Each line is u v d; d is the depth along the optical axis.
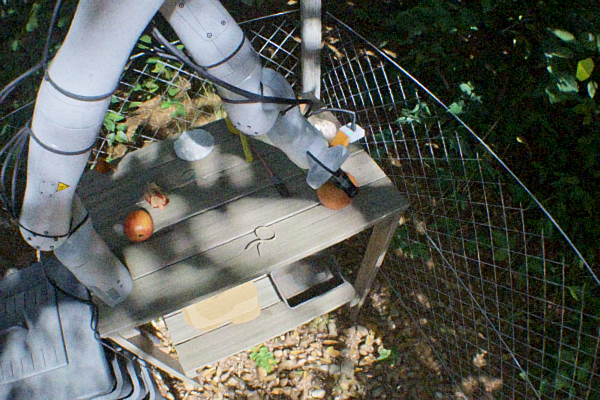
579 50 0.686
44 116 0.302
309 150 0.609
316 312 1.250
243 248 0.757
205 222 0.798
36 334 0.642
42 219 0.403
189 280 0.710
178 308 0.684
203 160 0.912
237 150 0.932
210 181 0.868
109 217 0.802
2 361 0.583
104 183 0.868
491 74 1.824
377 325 1.461
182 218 0.802
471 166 1.330
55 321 0.669
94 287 0.592
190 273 0.720
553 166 1.637
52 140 0.321
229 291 1.278
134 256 0.741
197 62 0.394
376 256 1.038
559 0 0.786
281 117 0.570
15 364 0.587
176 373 1.023
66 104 0.295
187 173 0.886
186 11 0.337
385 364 1.354
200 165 0.902
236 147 0.939
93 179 0.877
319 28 1.159
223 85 0.401
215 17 0.353
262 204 0.828
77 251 0.518
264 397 1.266
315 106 1.041
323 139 0.630
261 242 0.757
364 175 0.881
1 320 0.649
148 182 0.869
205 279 0.713
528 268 1.322
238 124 0.507
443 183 1.354
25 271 0.755
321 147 0.624
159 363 0.890
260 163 0.903
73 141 0.335
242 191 0.849
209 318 1.212
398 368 1.339
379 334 1.406
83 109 0.310
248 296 1.267
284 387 1.278
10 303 0.681
